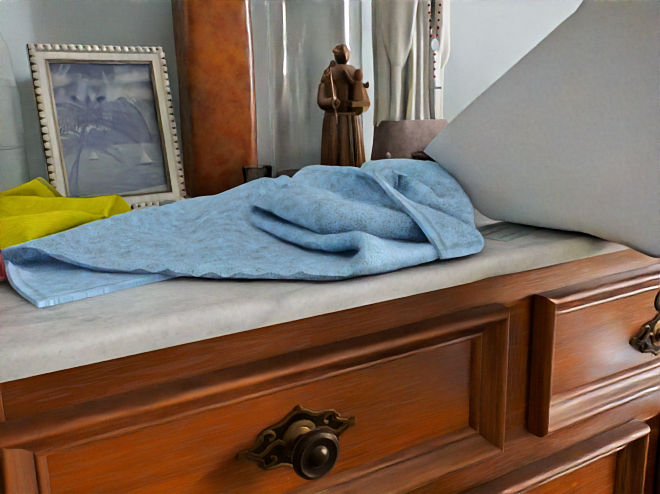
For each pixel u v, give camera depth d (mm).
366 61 1052
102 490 427
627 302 693
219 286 448
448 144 599
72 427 387
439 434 581
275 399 484
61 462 409
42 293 426
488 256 517
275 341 476
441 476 562
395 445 556
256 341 468
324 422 508
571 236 580
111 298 426
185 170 880
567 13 1268
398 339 510
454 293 561
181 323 388
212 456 465
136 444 433
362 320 515
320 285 445
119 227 544
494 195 600
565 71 583
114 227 541
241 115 834
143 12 860
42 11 799
